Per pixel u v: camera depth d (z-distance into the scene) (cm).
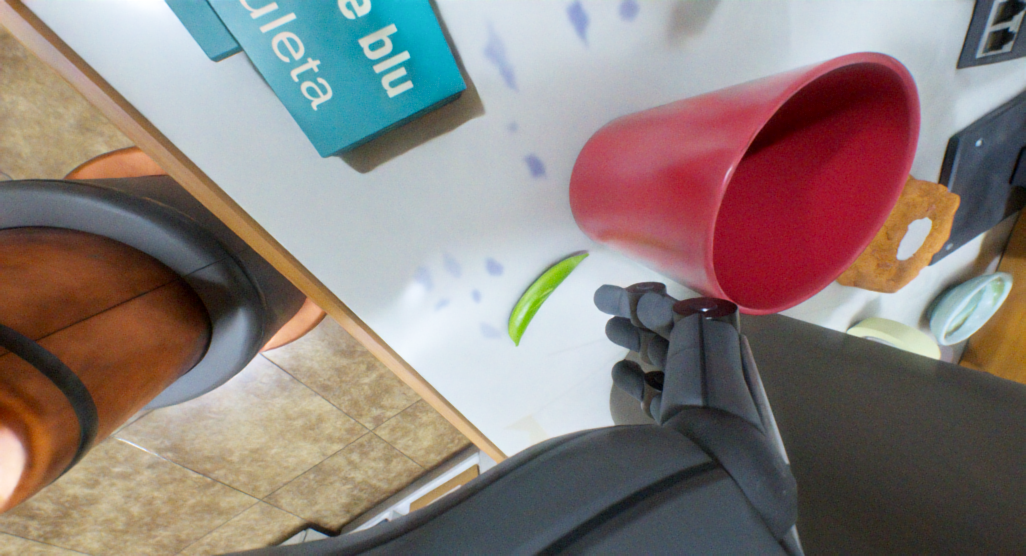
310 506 139.0
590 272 19.2
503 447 23.8
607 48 14.2
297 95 10.7
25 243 24.8
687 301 6.8
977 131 22.3
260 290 37.9
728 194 14.9
